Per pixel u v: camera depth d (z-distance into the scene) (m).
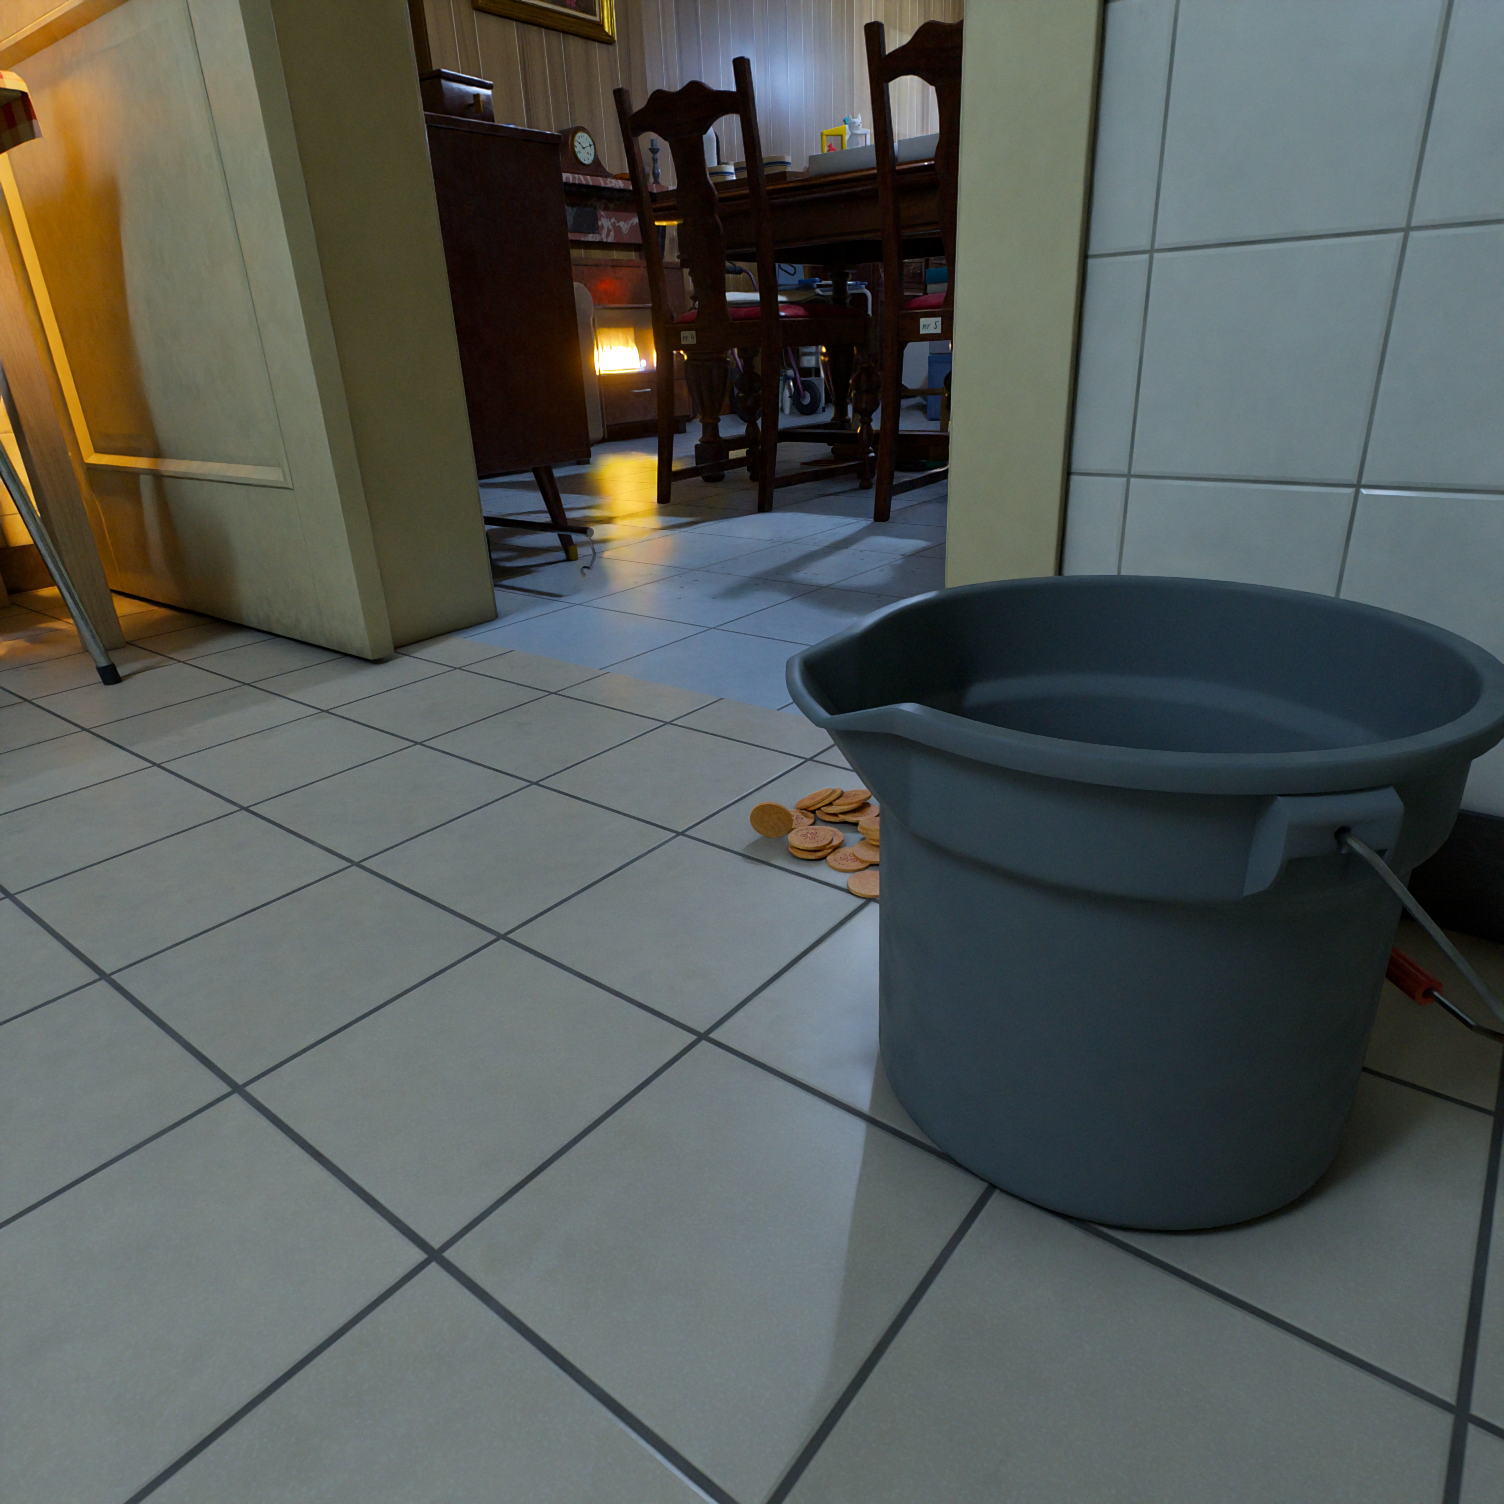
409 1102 0.580
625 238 4.617
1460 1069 0.568
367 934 0.750
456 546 1.528
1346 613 0.532
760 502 2.502
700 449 3.045
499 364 1.762
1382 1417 0.391
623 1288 0.459
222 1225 0.503
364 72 1.271
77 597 1.325
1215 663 0.601
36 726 1.223
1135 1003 0.420
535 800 0.961
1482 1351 0.414
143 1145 0.557
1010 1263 0.463
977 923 0.448
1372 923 0.422
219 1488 0.385
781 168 2.570
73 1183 0.533
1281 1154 0.457
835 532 2.205
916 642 0.587
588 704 1.212
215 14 1.129
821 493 2.763
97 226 1.480
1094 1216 0.472
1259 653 0.581
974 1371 0.416
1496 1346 0.416
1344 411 0.639
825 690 0.526
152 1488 0.386
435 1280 0.467
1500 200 0.560
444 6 3.771
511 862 0.846
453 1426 0.404
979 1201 0.497
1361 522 0.654
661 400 2.631
